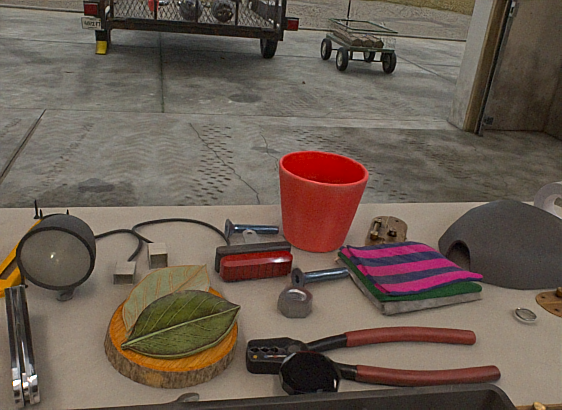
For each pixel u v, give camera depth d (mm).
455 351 485
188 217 672
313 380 385
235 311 453
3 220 619
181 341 427
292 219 610
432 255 608
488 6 3628
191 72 4823
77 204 2247
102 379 412
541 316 550
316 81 5013
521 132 4061
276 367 431
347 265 591
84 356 432
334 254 624
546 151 3664
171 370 405
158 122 3384
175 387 410
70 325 465
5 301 445
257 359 430
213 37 6859
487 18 3640
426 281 548
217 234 640
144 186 2480
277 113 3858
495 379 449
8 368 413
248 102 4059
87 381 409
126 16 4606
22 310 442
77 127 3141
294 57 6098
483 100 3776
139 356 416
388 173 2961
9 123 3086
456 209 780
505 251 594
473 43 3802
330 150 3222
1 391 391
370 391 375
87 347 442
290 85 4744
